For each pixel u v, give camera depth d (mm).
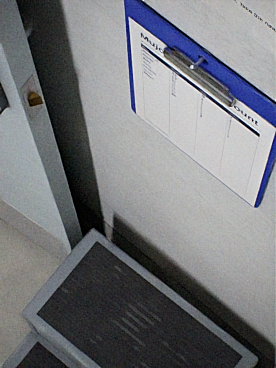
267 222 1307
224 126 1113
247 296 1725
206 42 985
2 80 1229
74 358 1808
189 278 1963
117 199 1865
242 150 1133
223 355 1795
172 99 1167
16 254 2250
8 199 1970
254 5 848
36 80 1264
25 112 1297
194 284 1974
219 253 1627
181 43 1016
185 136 1242
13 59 1158
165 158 1414
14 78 1195
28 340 1994
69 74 1428
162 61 1092
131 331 1813
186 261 1858
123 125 1436
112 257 1860
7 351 2177
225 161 1207
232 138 1125
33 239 2207
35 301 1837
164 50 1043
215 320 2098
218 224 1490
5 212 2134
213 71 1014
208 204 1442
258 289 1629
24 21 1292
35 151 1447
